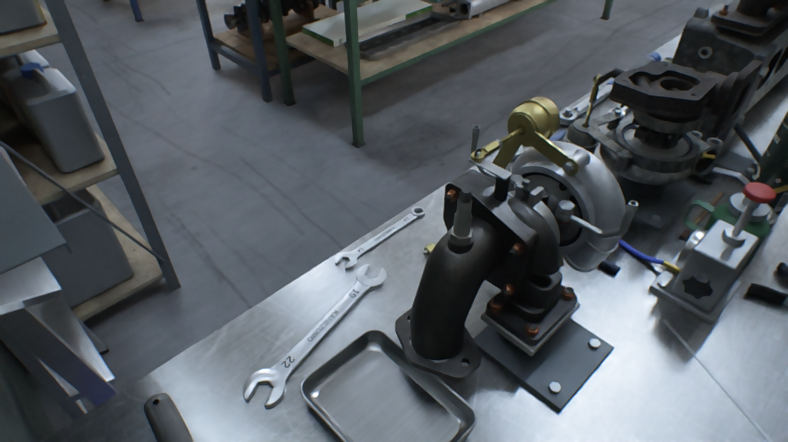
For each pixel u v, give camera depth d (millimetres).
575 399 629
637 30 3716
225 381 647
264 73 2835
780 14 881
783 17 905
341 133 2707
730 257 673
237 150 2591
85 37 3627
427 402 621
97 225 1641
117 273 1774
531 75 3195
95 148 1532
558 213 625
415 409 615
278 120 2803
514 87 3080
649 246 824
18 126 1716
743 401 627
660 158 814
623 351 679
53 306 1429
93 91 1394
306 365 664
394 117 2826
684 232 839
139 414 615
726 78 774
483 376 652
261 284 1935
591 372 647
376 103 2939
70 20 1280
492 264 587
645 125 809
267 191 2347
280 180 2408
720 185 941
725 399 629
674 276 766
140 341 1748
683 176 828
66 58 3376
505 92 3035
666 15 3930
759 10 868
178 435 570
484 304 737
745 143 946
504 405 623
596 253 665
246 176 2431
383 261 800
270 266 2003
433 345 594
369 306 735
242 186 2375
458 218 548
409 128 2743
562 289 668
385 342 674
